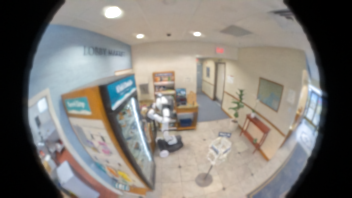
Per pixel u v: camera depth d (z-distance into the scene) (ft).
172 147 7.160
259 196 1.518
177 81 9.269
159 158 6.652
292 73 2.219
